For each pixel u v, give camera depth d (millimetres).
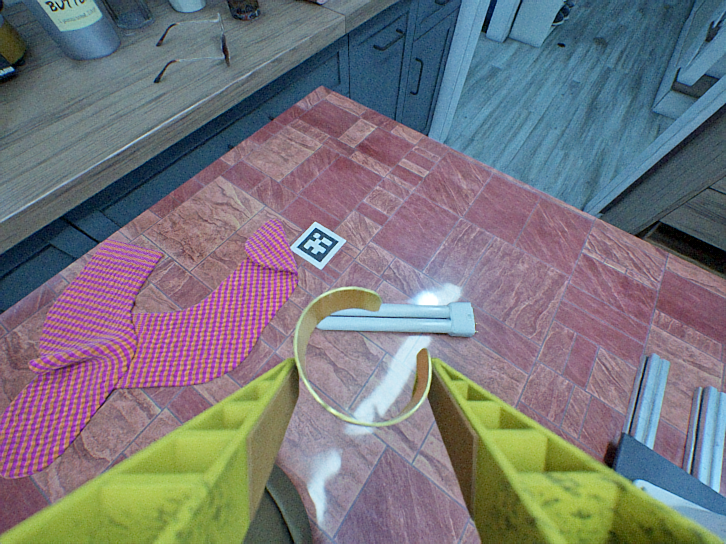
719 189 858
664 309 413
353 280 419
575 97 2119
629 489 58
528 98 2094
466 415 85
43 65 560
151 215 461
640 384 356
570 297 417
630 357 380
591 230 475
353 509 298
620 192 1357
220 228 453
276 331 381
